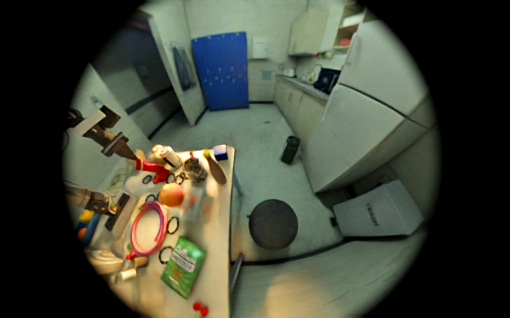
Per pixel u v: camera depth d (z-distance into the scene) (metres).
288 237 0.455
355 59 0.339
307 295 0.211
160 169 0.360
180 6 0.674
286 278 0.363
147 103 1.652
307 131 1.245
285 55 1.729
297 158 1.408
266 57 1.706
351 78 0.418
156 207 0.291
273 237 0.461
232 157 0.474
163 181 0.380
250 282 0.358
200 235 0.259
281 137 1.725
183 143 1.680
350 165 0.550
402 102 0.191
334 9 0.494
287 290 0.266
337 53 0.800
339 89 0.543
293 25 1.131
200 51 1.317
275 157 1.423
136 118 1.433
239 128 1.918
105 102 0.371
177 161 0.414
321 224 0.822
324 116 0.782
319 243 0.706
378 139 0.341
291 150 1.135
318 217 0.872
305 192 1.069
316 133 0.944
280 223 0.508
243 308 0.186
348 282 0.199
